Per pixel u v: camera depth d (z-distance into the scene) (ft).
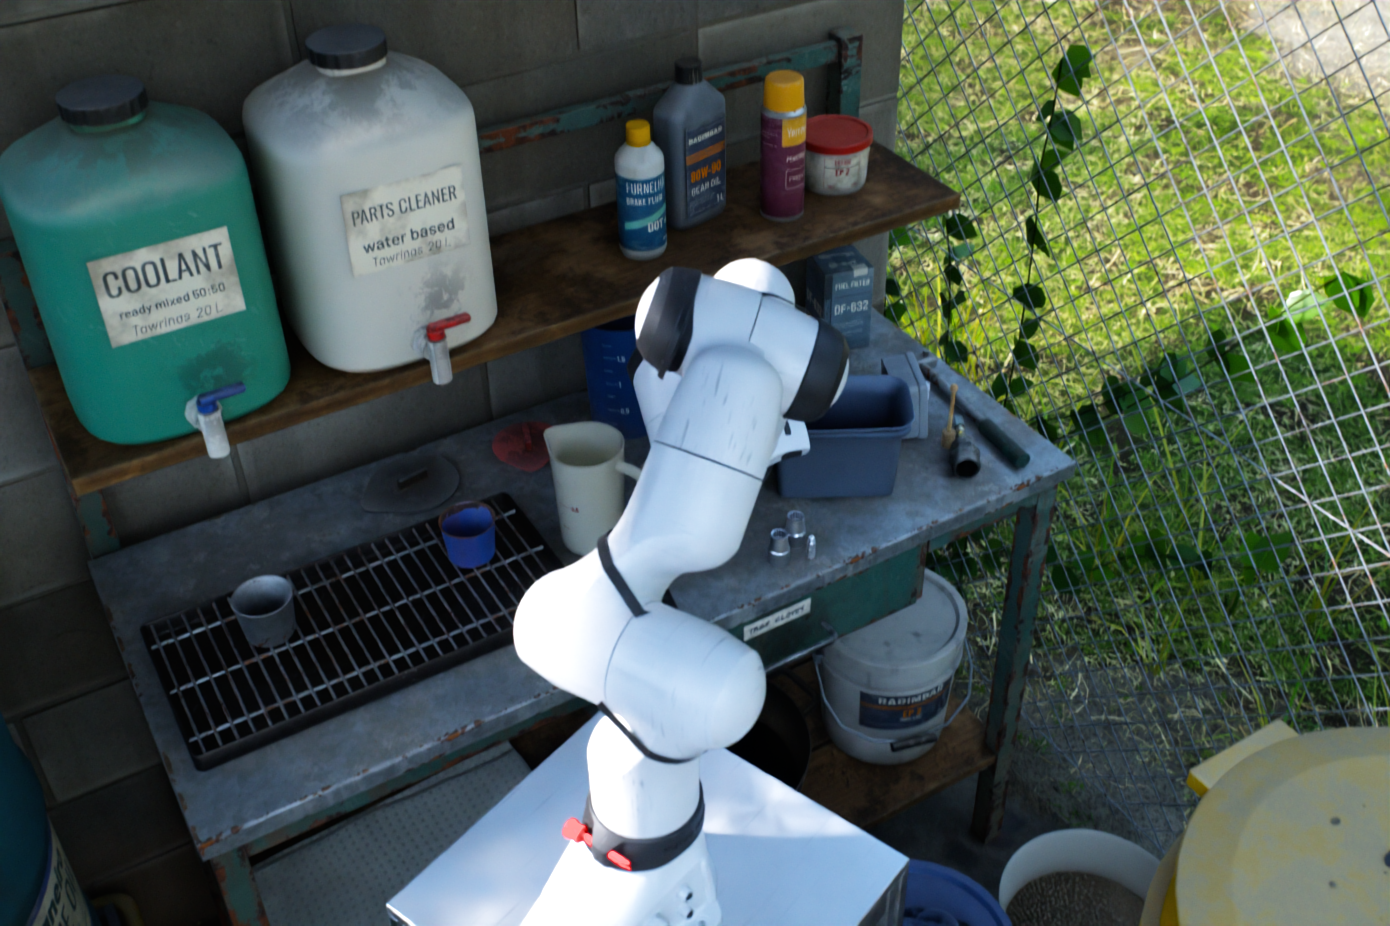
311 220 5.517
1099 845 7.751
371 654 6.096
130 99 5.134
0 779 5.438
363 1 6.201
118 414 5.457
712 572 6.502
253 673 6.015
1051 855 7.794
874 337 8.024
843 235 6.899
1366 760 5.043
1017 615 7.715
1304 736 5.179
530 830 5.296
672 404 4.428
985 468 7.082
